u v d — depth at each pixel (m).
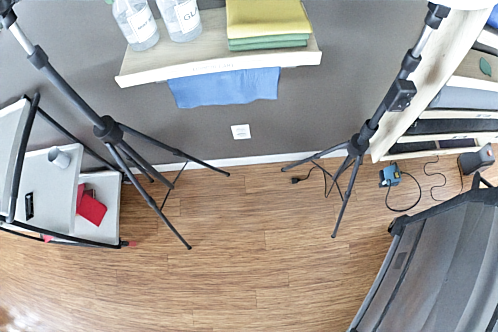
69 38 0.518
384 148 0.978
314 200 1.351
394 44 0.649
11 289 1.168
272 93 0.725
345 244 1.258
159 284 1.229
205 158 1.358
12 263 1.251
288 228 1.307
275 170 1.420
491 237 0.483
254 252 1.273
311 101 0.934
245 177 1.416
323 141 1.264
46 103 0.744
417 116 0.727
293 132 1.156
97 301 1.188
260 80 0.669
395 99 0.517
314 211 1.330
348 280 1.190
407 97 0.506
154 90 0.799
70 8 0.431
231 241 1.299
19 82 0.596
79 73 0.653
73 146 0.974
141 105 0.866
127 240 1.319
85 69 0.645
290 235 1.294
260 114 0.999
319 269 1.223
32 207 0.890
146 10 0.423
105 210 1.246
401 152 1.052
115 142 0.645
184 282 1.231
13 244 1.308
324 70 0.772
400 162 1.394
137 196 1.408
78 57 0.592
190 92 0.690
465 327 0.403
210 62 0.457
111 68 0.667
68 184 0.923
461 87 0.607
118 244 1.193
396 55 0.693
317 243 1.271
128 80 0.471
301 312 1.149
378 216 1.296
